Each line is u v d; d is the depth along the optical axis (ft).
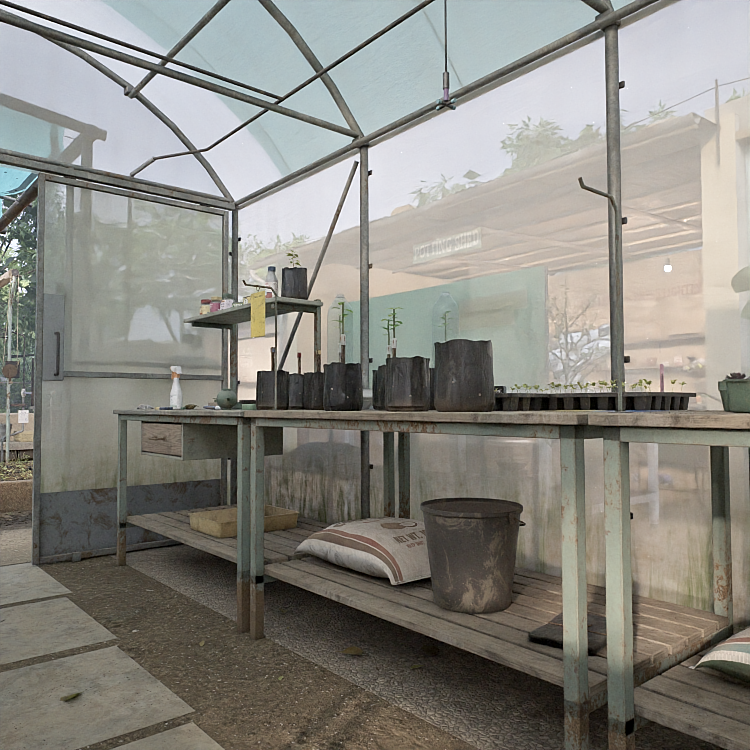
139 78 11.942
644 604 5.992
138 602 8.693
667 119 6.629
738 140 6.092
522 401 6.012
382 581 6.794
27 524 14.589
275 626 7.727
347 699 5.804
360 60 9.366
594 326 7.207
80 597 8.930
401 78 9.189
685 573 6.393
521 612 5.764
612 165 6.940
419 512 9.254
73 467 11.159
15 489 16.241
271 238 12.527
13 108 11.003
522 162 8.010
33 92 11.210
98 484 11.409
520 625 5.425
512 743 5.039
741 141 6.072
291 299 9.426
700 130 6.368
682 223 6.483
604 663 4.623
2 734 5.199
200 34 10.368
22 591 9.216
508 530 5.755
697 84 6.404
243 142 12.095
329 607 8.445
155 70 8.125
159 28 10.546
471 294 8.581
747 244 6.013
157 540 12.052
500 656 4.807
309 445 11.387
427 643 7.158
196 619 7.992
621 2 6.942
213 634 7.466
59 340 10.833
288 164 11.767
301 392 8.873
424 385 5.906
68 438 11.123
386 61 9.135
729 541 5.688
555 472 7.546
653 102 6.750
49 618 8.039
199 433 9.097
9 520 15.146
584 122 7.366
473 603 5.711
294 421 6.760
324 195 11.208
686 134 6.474
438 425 5.173
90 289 11.435
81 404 11.274
